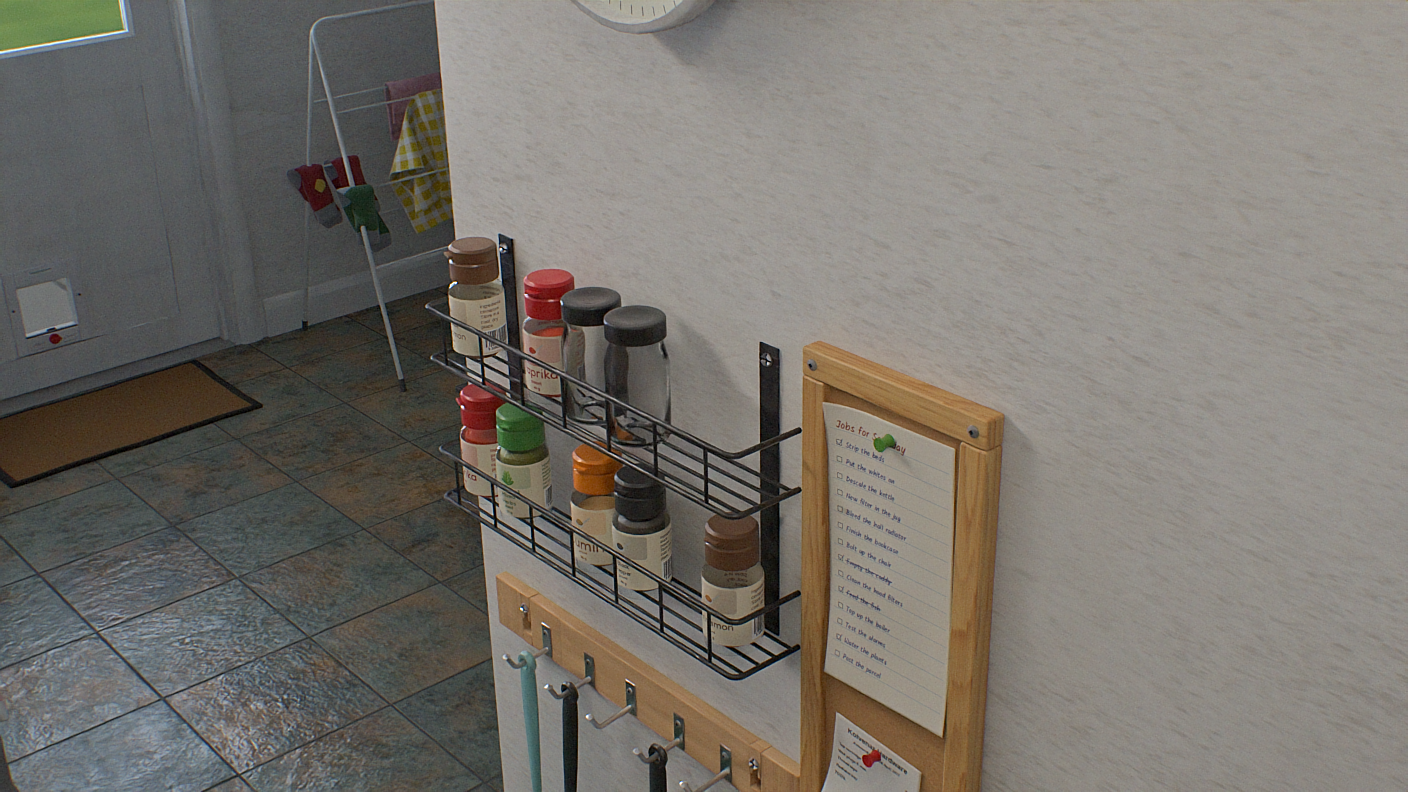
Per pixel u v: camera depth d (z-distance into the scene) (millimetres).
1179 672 899
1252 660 859
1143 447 872
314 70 4885
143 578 3766
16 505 4100
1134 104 813
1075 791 988
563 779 1490
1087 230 858
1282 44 744
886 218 967
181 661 3456
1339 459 784
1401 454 759
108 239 4727
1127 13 801
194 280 4932
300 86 4871
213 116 4706
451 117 1302
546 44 1176
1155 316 841
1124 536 900
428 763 3124
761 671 1202
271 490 4142
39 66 4440
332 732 3222
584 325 1154
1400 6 697
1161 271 830
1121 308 856
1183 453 853
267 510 4046
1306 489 803
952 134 909
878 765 1110
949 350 960
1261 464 819
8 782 1831
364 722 3247
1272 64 750
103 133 4622
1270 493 820
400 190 4791
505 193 1275
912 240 957
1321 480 795
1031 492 943
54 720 3278
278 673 3407
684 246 1123
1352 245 747
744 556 1110
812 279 1033
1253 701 866
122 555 3863
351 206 4569
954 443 965
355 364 4843
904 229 959
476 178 1301
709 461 1174
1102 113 829
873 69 940
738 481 1113
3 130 4440
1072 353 890
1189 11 775
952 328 953
